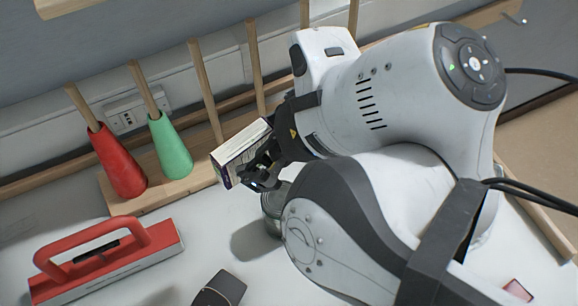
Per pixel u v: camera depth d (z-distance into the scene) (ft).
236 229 3.129
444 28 1.157
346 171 1.108
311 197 1.103
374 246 1.012
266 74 3.626
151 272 3.004
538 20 5.147
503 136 6.760
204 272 2.992
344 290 1.101
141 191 3.164
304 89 1.512
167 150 2.987
